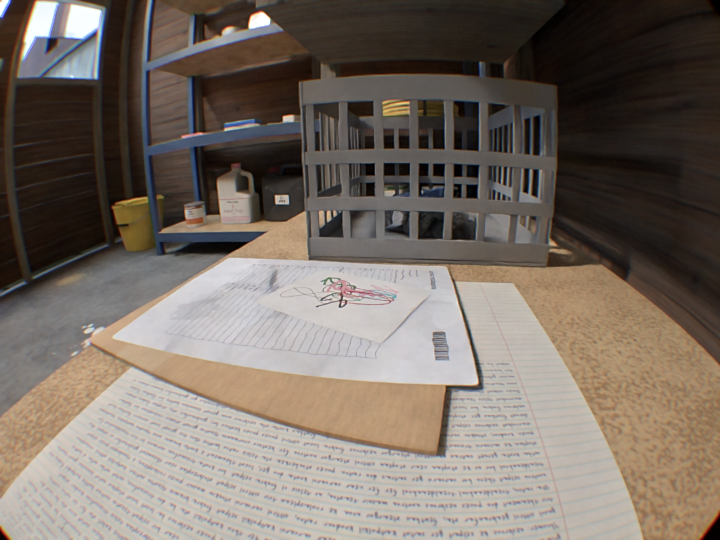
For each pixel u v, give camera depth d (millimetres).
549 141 307
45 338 657
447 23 513
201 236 1365
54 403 136
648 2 179
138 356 193
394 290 297
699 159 194
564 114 547
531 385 166
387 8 462
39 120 1054
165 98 1639
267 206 1457
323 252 399
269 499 107
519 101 299
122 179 1823
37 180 1136
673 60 188
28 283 1091
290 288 306
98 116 1468
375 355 201
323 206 380
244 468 122
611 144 389
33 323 729
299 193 1383
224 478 115
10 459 77
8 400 382
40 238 1203
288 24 517
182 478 111
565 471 105
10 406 369
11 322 710
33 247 1156
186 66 1313
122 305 901
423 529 93
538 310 255
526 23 447
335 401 163
